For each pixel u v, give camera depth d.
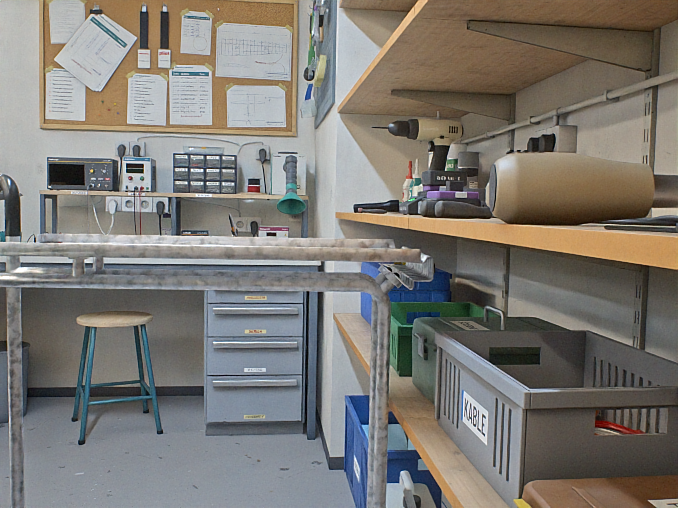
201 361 3.457
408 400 1.352
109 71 3.275
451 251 2.515
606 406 0.822
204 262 2.723
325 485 2.373
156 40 3.302
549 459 0.826
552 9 1.120
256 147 3.367
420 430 1.169
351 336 2.017
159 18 3.297
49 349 3.361
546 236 0.623
